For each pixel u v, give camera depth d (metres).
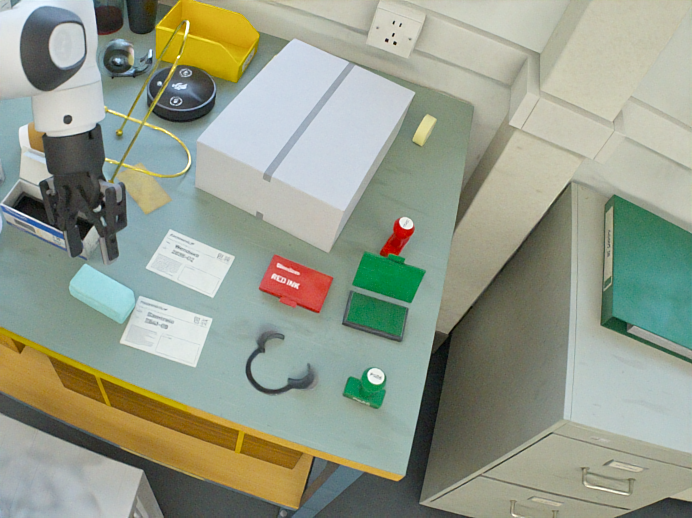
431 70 1.141
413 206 0.971
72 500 0.747
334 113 0.899
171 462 1.220
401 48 1.049
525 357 1.167
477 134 1.239
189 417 1.147
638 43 0.847
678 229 1.182
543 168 1.112
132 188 0.860
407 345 0.828
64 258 0.772
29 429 0.784
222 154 0.808
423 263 0.912
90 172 0.652
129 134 0.917
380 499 1.480
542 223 1.334
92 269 0.738
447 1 1.011
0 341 1.234
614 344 1.017
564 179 1.119
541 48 1.035
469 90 1.156
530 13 0.985
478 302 1.642
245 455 1.271
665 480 1.041
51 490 0.746
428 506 1.496
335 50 1.158
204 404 0.714
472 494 1.325
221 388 0.731
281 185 0.808
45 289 0.740
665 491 1.091
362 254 0.894
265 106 0.873
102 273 0.775
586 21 0.847
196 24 1.069
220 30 1.070
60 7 0.535
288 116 0.873
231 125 0.836
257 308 0.805
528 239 1.397
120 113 0.937
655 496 1.124
